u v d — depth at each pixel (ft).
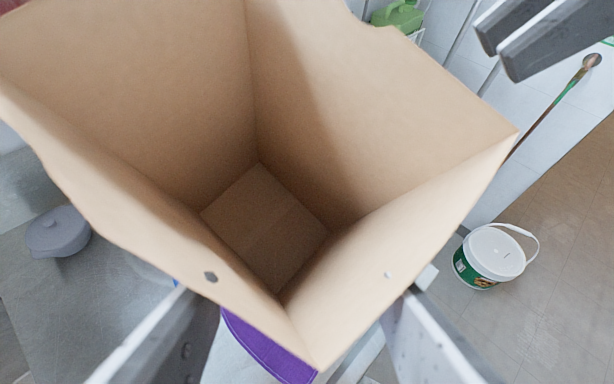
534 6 0.428
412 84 0.372
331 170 0.724
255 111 0.812
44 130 0.307
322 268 0.670
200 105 0.601
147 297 1.789
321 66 0.465
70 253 1.884
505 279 4.528
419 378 0.225
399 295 0.272
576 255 5.598
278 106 0.672
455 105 0.352
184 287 0.274
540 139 3.851
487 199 4.877
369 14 3.647
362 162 0.600
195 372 0.246
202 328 0.263
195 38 0.457
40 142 0.277
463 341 0.199
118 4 0.337
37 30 0.298
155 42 0.409
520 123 3.918
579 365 4.417
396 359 0.278
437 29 4.025
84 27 0.328
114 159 0.489
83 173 0.307
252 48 0.565
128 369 0.169
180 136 0.631
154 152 0.604
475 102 0.331
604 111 3.257
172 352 0.200
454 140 0.392
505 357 4.415
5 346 2.099
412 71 0.358
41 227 1.811
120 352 0.184
